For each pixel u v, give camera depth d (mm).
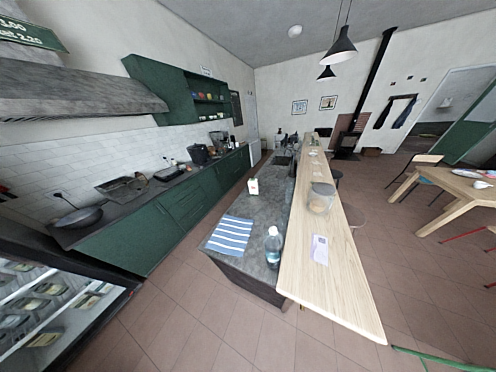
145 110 1091
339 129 3946
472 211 1726
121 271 1224
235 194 2569
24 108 626
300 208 653
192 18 1704
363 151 3802
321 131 4180
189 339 932
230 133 3214
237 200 1066
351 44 841
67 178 1041
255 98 4332
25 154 867
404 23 2266
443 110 4649
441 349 809
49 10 870
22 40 712
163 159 1737
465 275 1127
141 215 1160
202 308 1077
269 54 3001
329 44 2785
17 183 857
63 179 1023
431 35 2420
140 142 1468
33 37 738
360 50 2856
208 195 2018
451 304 979
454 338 841
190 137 2103
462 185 1202
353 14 1915
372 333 282
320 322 952
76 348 869
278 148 2413
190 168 1737
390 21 2171
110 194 1045
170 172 1517
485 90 2550
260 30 2087
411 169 2876
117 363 864
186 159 2097
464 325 885
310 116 4042
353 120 3461
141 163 1510
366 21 2110
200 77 1934
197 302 1115
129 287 1117
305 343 873
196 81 2045
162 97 1408
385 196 2141
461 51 2402
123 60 1208
